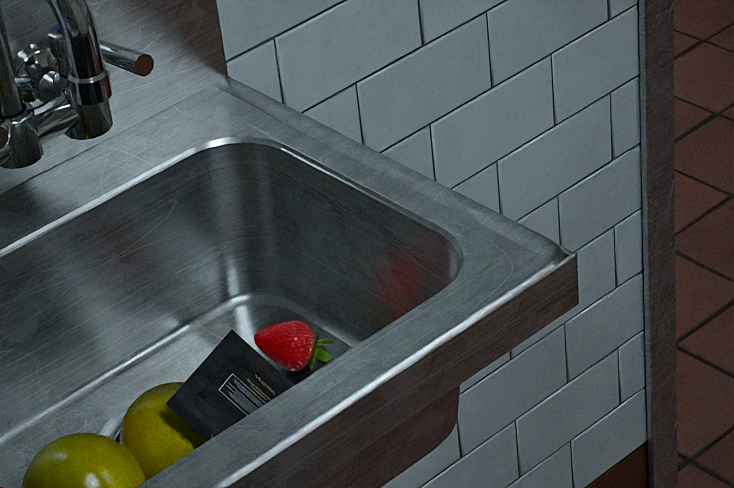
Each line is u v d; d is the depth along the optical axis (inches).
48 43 50.64
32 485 47.94
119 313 54.87
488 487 78.33
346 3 62.44
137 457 49.24
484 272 48.71
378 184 52.44
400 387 46.19
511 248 49.44
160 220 54.84
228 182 55.80
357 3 62.77
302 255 55.86
